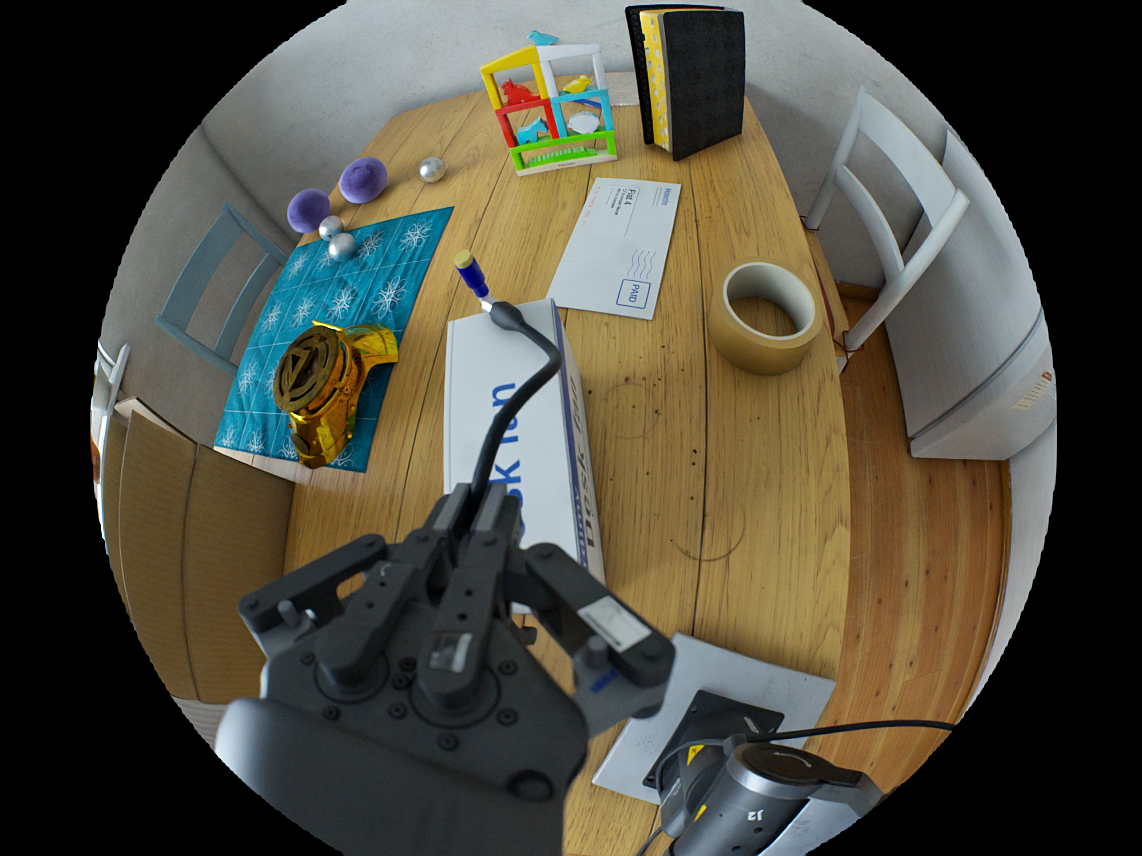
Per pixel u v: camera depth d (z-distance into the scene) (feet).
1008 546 2.225
